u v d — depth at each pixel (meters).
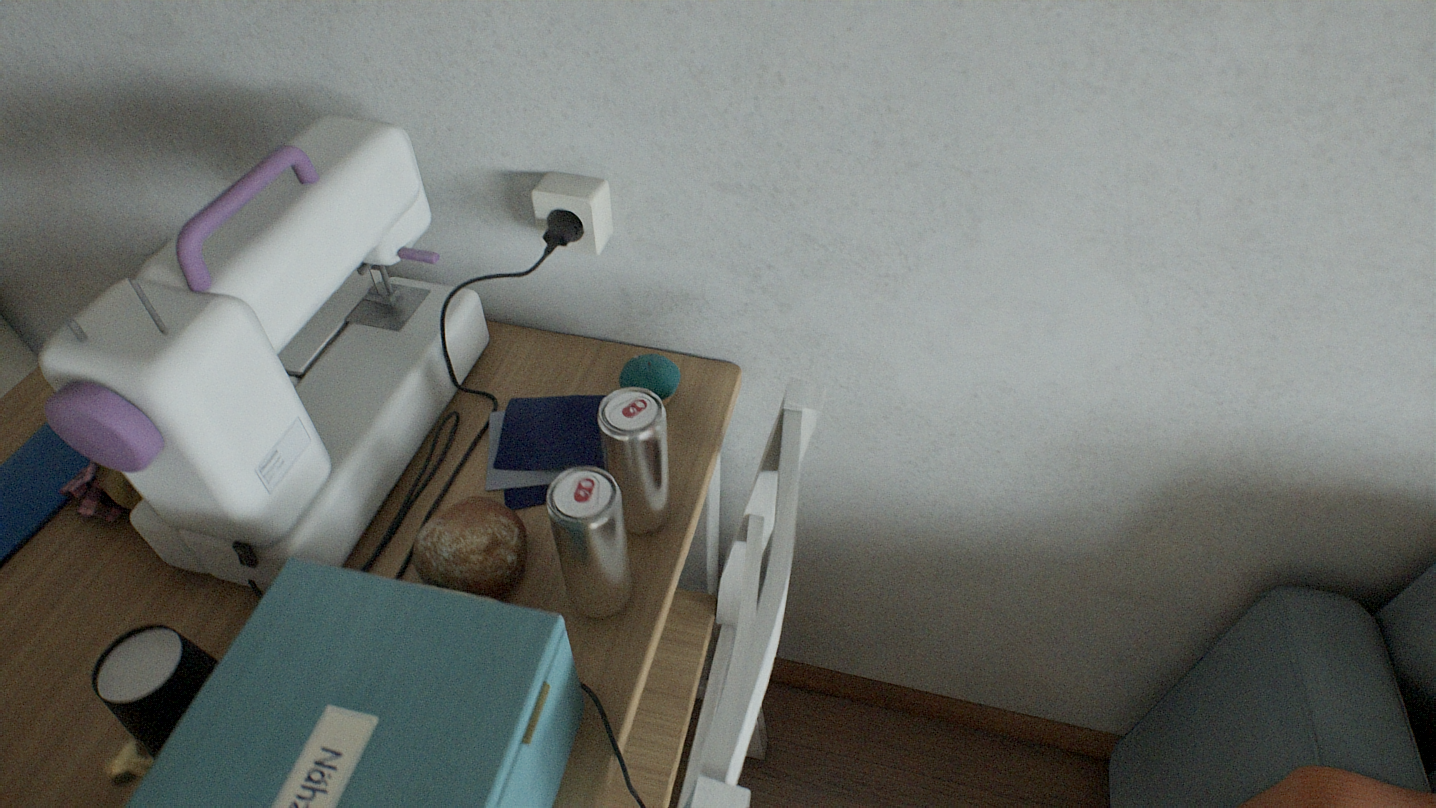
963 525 1.042
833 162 0.726
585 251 0.816
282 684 0.508
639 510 0.731
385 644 0.528
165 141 0.905
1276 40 0.569
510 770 0.489
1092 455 0.900
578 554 0.626
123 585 0.721
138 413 0.524
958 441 0.936
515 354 0.935
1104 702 1.267
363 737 0.486
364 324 0.838
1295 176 0.633
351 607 0.546
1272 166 0.632
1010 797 1.316
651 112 0.734
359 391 0.773
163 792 0.461
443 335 0.804
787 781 1.333
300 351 0.811
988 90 0.647
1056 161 0.674
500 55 0.730
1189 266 0.711
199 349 0.537
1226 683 0.955
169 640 0.571
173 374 0.520
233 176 0.918
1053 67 0.622
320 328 0.835
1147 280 0.731
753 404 0.977
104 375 0.519
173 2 0.771
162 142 0.907
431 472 0.808
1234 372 0.777
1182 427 0.841
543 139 0.783
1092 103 0.633
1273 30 0.565
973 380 0.866
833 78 0.671
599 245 0.810
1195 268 0.711
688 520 0.777
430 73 0.761
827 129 0.705
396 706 0.499
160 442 0.544
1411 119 0.582
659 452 0.689
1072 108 0.640
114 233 1.043
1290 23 0.559
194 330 0.541
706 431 0.856
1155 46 0.593
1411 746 0.783
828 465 1.023
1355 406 0.769
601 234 0.810
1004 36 0.615
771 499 0.836
